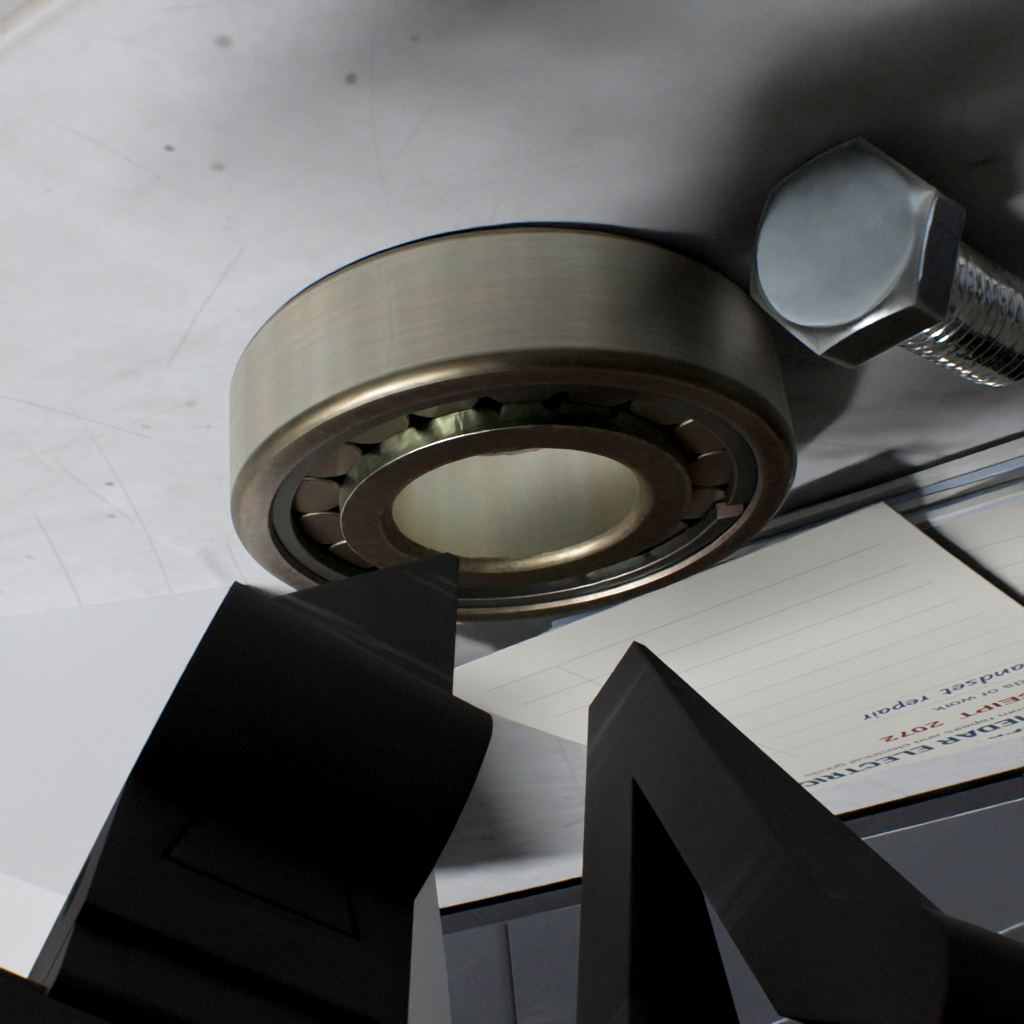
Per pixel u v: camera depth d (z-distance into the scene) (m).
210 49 0.156
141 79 0.159
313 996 0.080
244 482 0.199
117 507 0.245
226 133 0.168
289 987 0.080
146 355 0.207
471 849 0.467
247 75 0.160
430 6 0.154
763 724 0.330
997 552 0.266
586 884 0.156
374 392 0.182
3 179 0.171
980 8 0.160
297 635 0.095
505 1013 0.508
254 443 0.195
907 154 0.182
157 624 0.275
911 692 0.321
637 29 0.160
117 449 0.229
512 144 0.175
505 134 0.173
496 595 0.243
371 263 0.189
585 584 0.241
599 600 0.244
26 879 0.257
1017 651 0.304
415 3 0.153
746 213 0.191
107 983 0.075
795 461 0.209
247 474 0.198
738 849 0.133
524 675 0.292
